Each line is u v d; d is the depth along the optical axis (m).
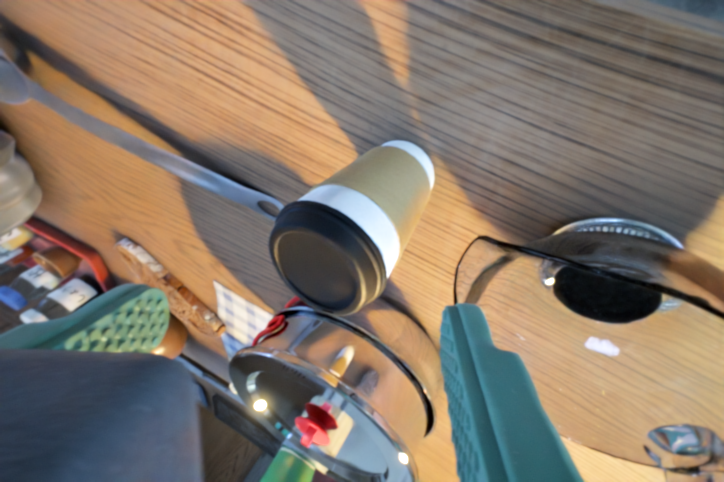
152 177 0.427
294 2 0.234
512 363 0.089
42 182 0.565
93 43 0.340
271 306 0.484
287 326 0.349
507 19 0.190
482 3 0.191
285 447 0.633
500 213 0.251
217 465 1.968
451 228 0.277
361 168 0.213
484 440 0.069
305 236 0.186
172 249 0.514
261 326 0.531
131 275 0.639
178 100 0.333
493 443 0.068
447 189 0.259
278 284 0.443
